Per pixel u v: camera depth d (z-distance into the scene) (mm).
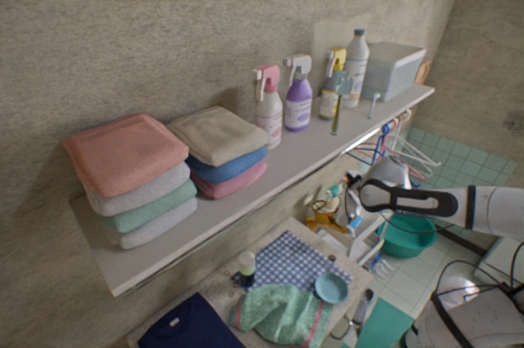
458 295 717
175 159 441
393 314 1054
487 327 600
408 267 1967
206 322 863
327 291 982
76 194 572
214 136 546
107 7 468
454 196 622
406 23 1271
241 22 664
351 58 855
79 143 453
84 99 505
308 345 826
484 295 630
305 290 991
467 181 1902
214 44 640
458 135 1831
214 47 644
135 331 879
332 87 801
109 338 830
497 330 586
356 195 918
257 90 629
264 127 683
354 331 1617
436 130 1921
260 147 576
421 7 1306
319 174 1337
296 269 1062
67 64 465
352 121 864
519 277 1680
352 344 1560
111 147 436
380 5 1053
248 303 920
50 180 526
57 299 649
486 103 1650
